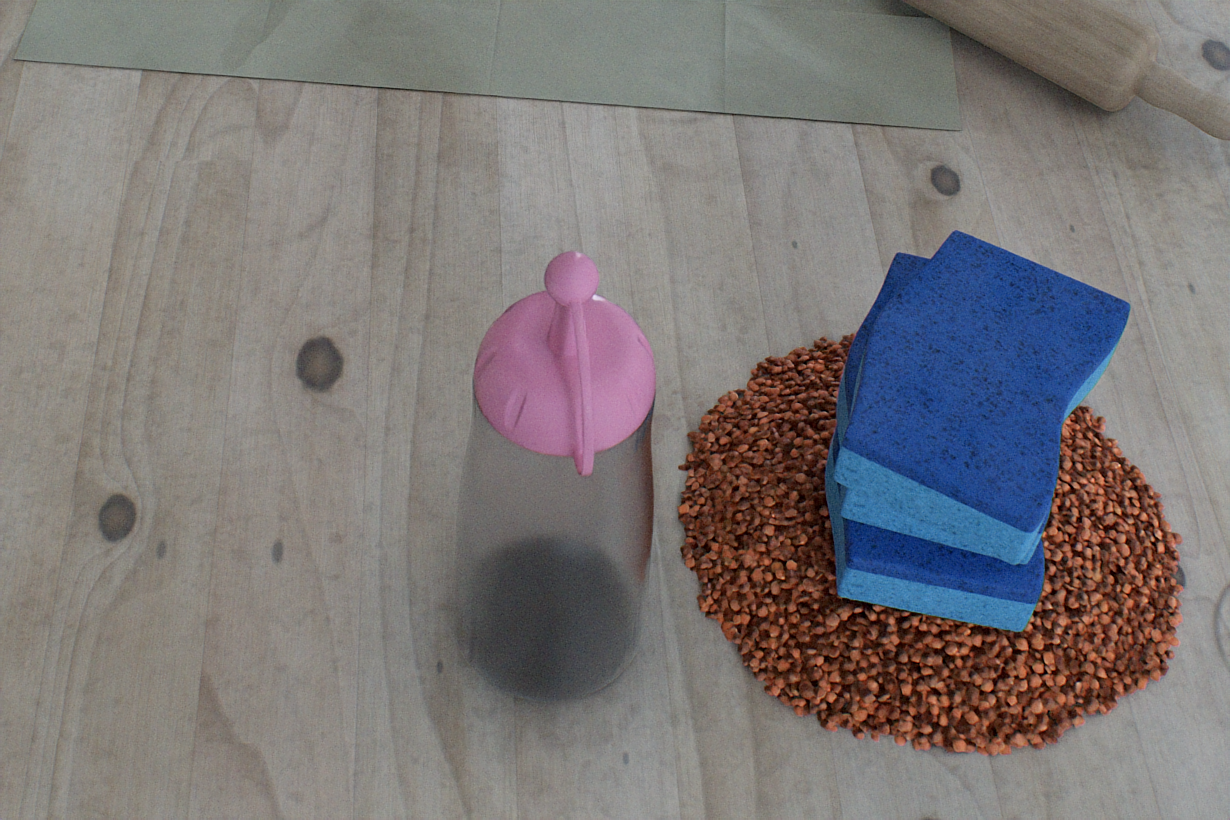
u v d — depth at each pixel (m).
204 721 0.618
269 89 0.830
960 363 0.608
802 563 0.655
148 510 0.674
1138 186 0.815
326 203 0.783
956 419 0.593
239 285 0.750
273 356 0.725
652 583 0.663
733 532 0.671
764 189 0.802
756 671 0.639
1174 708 0.639
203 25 0.856
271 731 0.616
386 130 0.816
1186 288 0.774
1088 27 0.827
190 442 0.695
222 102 0.823
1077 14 0.831
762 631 0.648
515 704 0.627
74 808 0.595
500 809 0.601
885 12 0.887
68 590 0.649
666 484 0.693
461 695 0.629
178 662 0.632
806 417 0.700
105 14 0.858
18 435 0.694
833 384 0.715
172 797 0.599
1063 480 0.685
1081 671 0.640
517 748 0.616
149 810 0.595
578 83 0.842
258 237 0.768
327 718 0.620
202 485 0.682
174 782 0.602
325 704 0.624
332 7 0.869
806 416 0.705
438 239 0.772
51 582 0.651
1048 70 0.840
